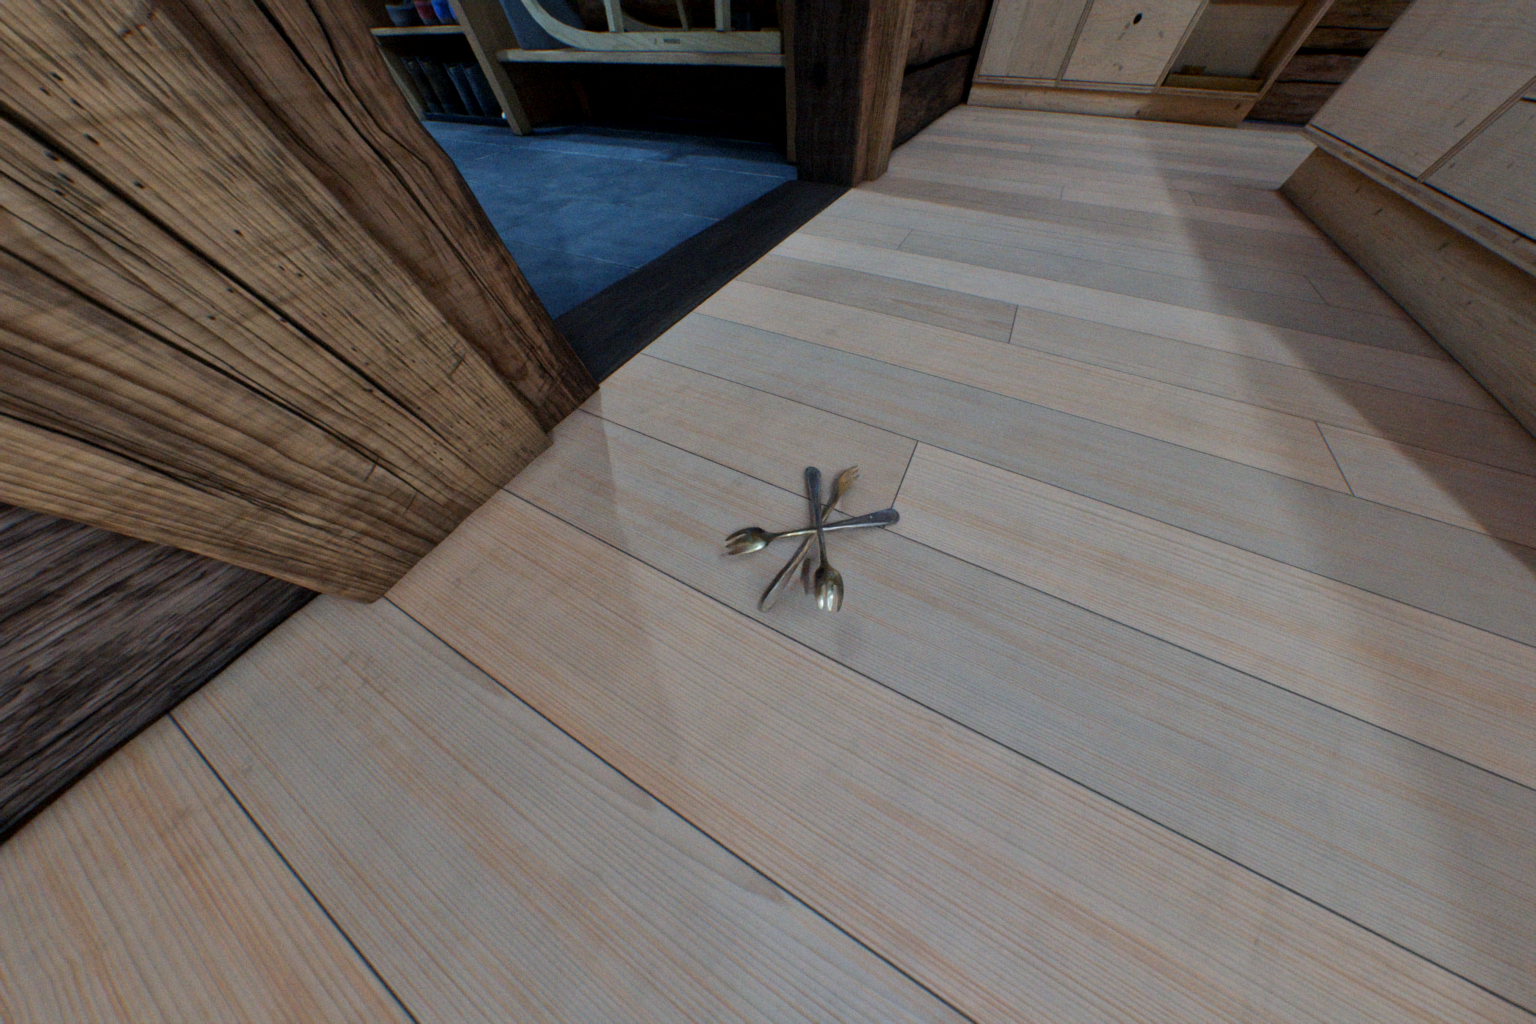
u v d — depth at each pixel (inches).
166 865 7.76
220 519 7.99
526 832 8.09
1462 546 12.04
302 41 7.16
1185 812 8.15
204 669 9.69
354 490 9.90
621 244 27.77
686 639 10.56
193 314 6.78
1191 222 30.21
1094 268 24.77
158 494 7.16
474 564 12.00
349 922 7.27
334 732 9.22
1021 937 7.09
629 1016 6.57
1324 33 49.64
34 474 6.00
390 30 53.71
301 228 7.55
